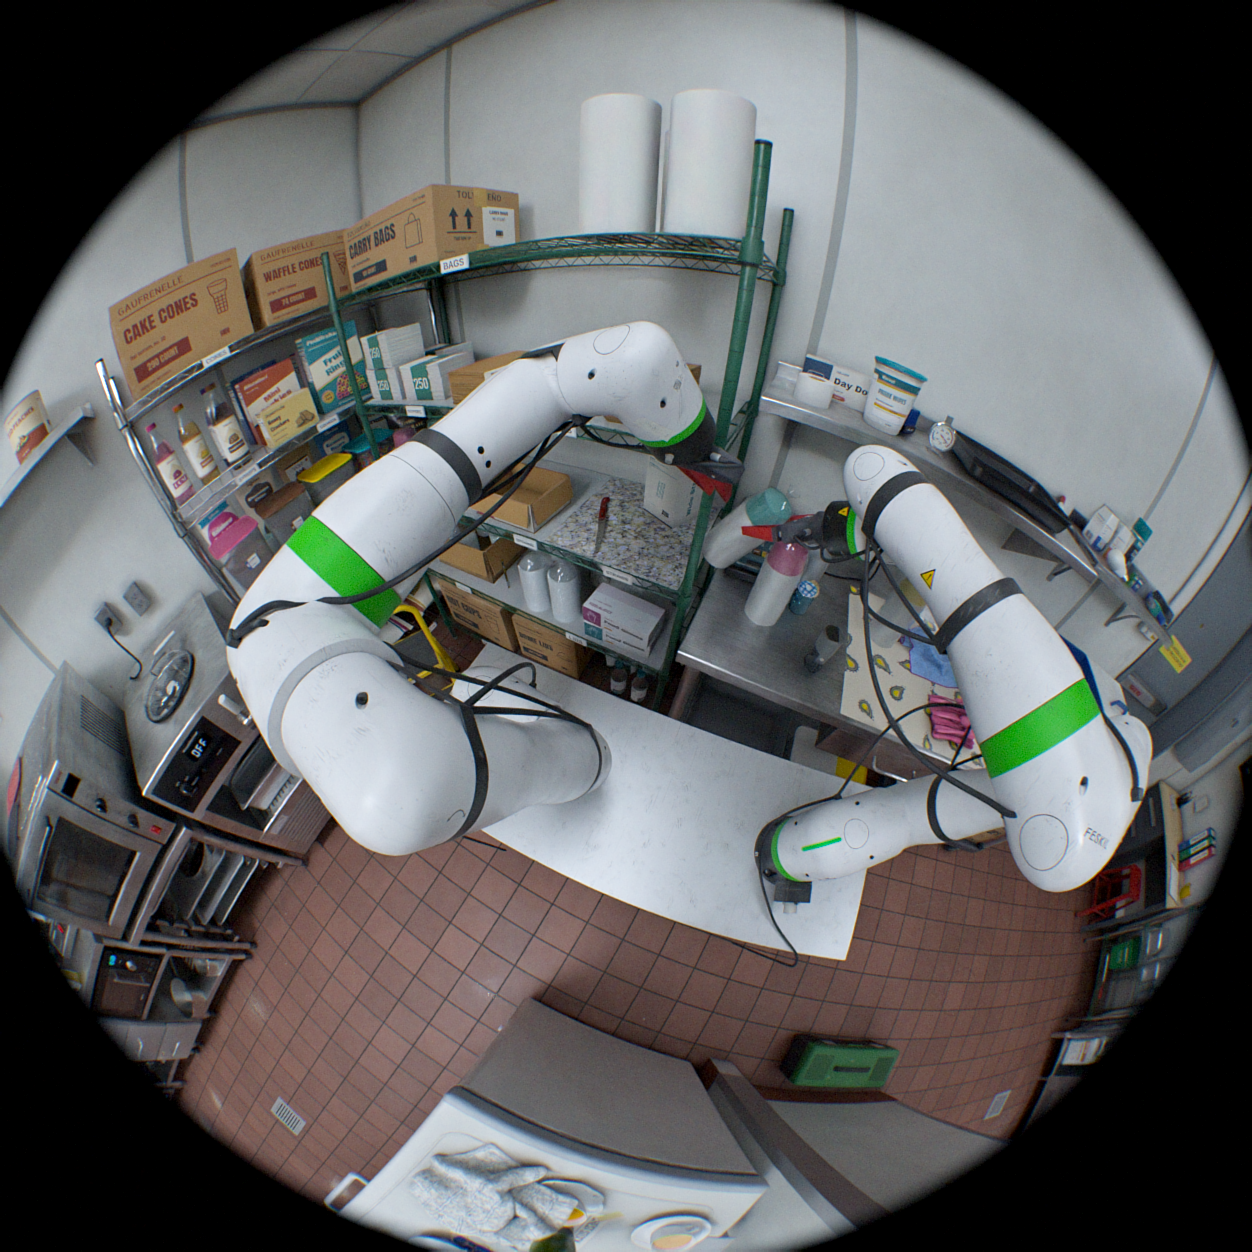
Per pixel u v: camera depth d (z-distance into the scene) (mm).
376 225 463
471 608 1581
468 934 1030
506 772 243
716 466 456
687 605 900
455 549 1353
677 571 938
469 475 321
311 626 199
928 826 393
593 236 388
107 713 424
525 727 341
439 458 295
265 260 393
